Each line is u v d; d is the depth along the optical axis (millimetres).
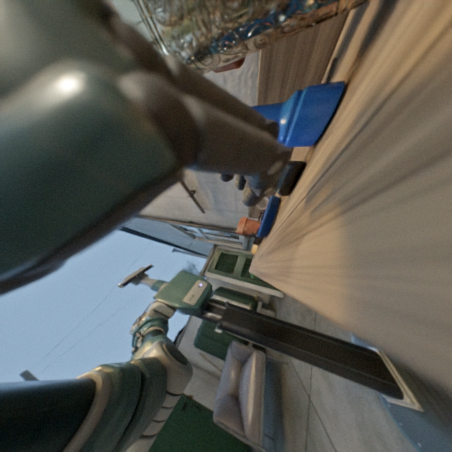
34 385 75
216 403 1280
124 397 102
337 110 87
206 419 1740
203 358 2598
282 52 205
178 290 522
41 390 75
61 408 77
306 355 435
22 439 62
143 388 120
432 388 328
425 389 338
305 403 983
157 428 138
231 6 62
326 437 752
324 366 414
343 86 82
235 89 275
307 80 227
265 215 243
